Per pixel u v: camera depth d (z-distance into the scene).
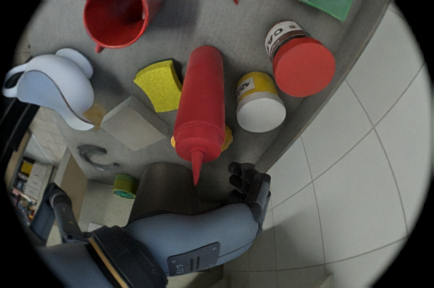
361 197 0.195
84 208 0.618
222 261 0.138
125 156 0.531
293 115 0.396
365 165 0.202
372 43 0.195
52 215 0.443
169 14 0.239
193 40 0.275
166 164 0.545
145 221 0.109
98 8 0.166
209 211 0.136
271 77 0.328
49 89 0.263
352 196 0.212
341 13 0.161
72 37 0.241
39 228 0.373
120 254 0.083
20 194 2.158
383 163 0.172
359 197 0.199
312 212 0.287
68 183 1.553
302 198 0.325
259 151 0.505
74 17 0.213
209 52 0.268
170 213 0.120
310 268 0.240
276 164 0.448
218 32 0.265
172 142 0.456
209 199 0.783
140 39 0.267
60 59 0.220
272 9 0.232
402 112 0.149
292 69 0.205
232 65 0.311
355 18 0.215
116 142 0.478
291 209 0.349
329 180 0.268
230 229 0.128
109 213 0.647
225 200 0.757
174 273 0.112
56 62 0.212
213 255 0.124
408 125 0.139
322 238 0.243
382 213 0.153
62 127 0.429
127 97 0.360
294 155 0.382
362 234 0.172
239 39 0.274
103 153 0.498
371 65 0.202
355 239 0.180
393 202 0.141
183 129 0.186
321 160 0.297
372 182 0.183
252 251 0.456
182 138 0.180
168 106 0.344
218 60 0.267
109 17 0.195
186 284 0.558
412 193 0.117
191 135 0.178
